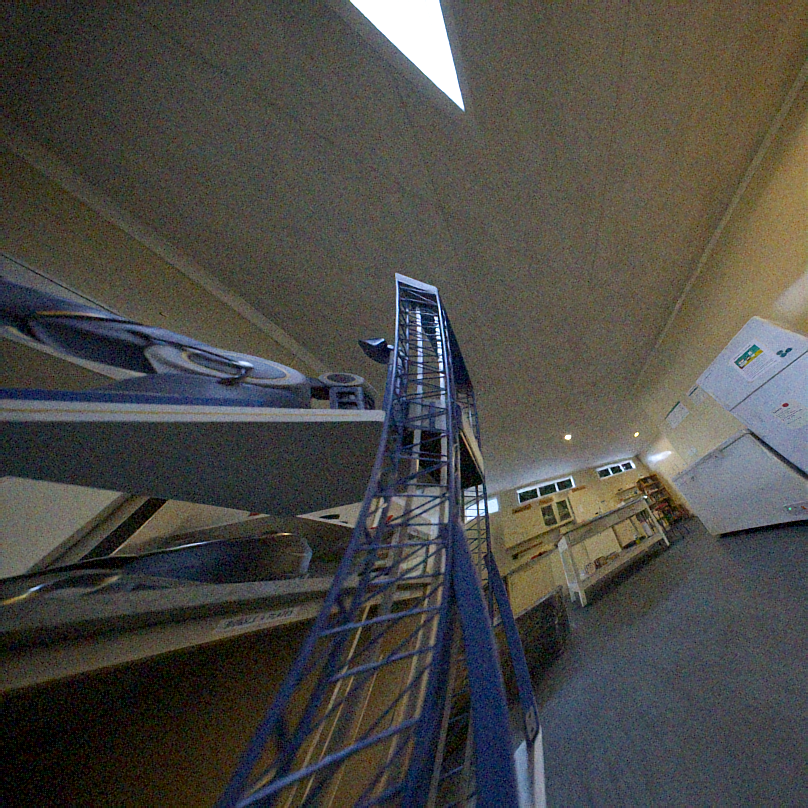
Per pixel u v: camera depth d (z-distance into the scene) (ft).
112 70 3.834
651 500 20.527
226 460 1.724
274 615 2.299
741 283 6.970
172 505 3.522
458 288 5.592
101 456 1.557
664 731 2.138
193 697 2.747
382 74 3.996
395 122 4.183
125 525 3.370
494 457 12.265
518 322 6.684
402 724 0.920
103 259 4.101
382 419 1.805
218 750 2.633
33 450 1.483
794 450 4.809
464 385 4.260
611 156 5.194
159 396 1.577
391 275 5.150
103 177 4.220
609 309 7.649
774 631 2.496
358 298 5.293
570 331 7.658
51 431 1.434
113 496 3.440
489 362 7.343
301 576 2.692
